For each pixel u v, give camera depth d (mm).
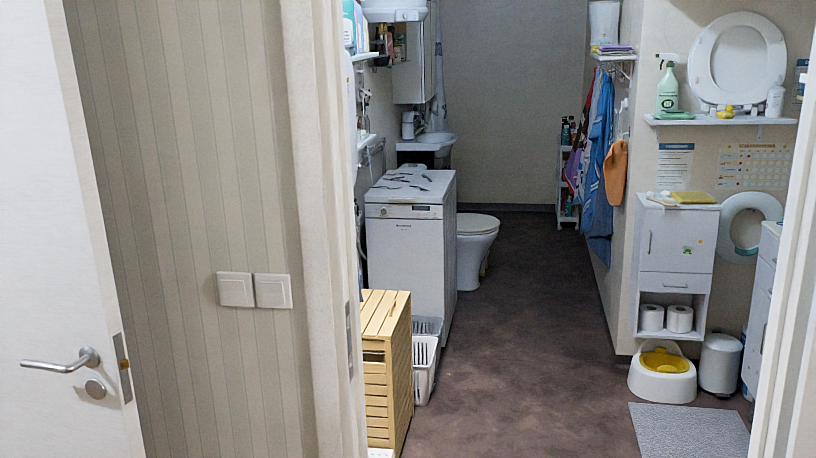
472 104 5660
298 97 1264
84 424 1388
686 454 2521
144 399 1580
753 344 2643
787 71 2649
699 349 3078
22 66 1150
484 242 3996
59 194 1214
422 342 3118
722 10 2623
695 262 2738
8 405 1449
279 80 1273
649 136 2822
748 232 2871
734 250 2861
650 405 2844
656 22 2679
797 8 2575
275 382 1496
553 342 3442
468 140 5764
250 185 1354
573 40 5352
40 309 1324
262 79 1278
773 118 2564
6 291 1340
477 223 4042
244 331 1468
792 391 1278
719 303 2992
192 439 1592
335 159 1306
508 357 3301
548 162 5696
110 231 1451
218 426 1565
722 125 2755
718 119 2587
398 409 2485
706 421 2722
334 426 1489
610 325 3383
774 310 1301
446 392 3003
